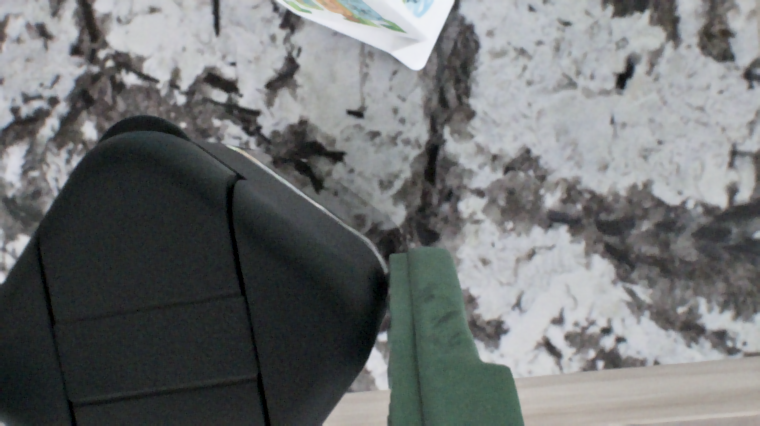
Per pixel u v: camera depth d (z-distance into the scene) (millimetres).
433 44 167
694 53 162
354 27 158
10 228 184
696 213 165
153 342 75
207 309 74
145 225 74
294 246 73
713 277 166
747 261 165
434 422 53
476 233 171
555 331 171
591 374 174
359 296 74
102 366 76
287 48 172
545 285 170
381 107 170
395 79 169
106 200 74
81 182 74
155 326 75
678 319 167
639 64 163
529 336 172
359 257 83
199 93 175
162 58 175
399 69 169
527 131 167
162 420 75
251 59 173
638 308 168
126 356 75
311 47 171
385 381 176
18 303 76
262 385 76
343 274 74
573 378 175
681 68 162
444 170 170
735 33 160
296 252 73
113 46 176
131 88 177
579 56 164
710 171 164
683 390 172
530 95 166
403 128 170
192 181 73
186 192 73
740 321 166
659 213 166
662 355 169
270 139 174
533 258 170
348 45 170
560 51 165
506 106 167
